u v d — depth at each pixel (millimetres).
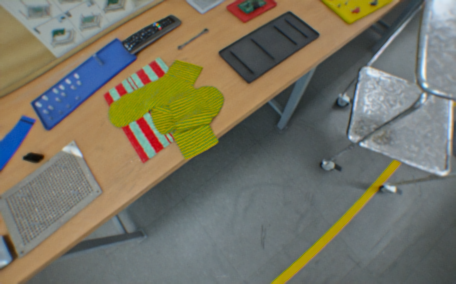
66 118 567
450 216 1206
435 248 1149
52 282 1158
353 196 1276
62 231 461
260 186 1326
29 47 582
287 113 1211
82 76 612
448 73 532
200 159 1398
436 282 1094
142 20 687
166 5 708
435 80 526
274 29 644
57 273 1173
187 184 1345
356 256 1154
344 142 1401
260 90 572
